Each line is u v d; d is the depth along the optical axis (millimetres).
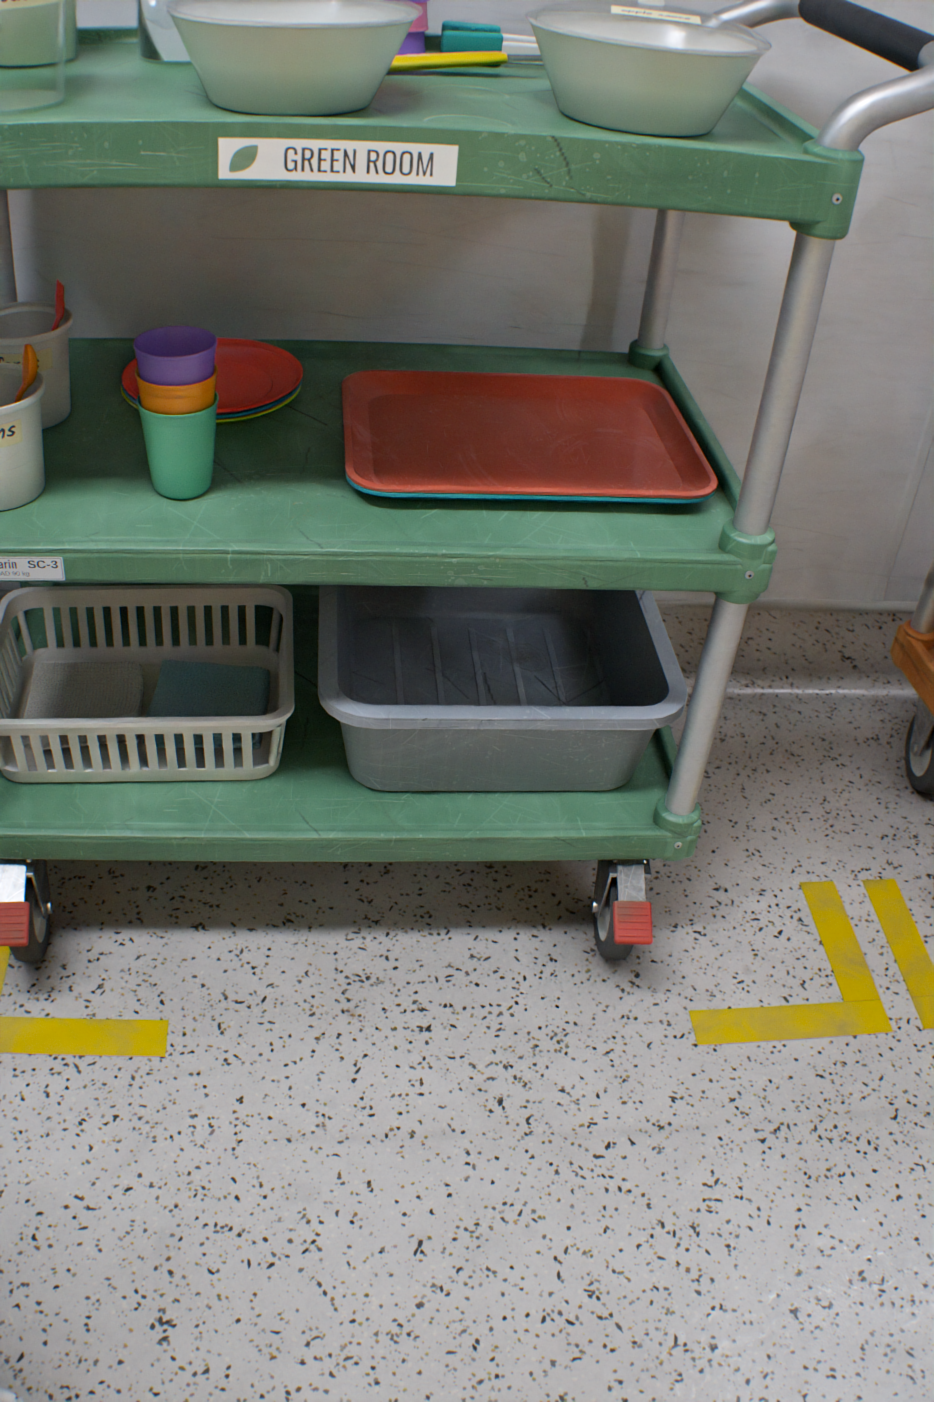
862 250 1419
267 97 862
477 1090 1241
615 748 1273
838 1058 1298
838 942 1435
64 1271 1038
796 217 873
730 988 1371
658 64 857
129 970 1328
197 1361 984
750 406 1545
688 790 1250
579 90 906
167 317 1410
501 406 1265
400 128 813
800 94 1294
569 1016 1326
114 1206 1098
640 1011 1337
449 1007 1325
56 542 1006
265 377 1271
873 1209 1147
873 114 832
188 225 1342
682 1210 1141
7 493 1038
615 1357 1016
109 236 1340
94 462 1129
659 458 1198
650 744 1397
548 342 1471
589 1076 1264
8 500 1043
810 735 1751
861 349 1503
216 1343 1000
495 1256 1092
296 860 1256
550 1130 1208
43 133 790
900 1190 1165
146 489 1094
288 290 1403
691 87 878
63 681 1366
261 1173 1143
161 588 1399
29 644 1401
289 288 1402
